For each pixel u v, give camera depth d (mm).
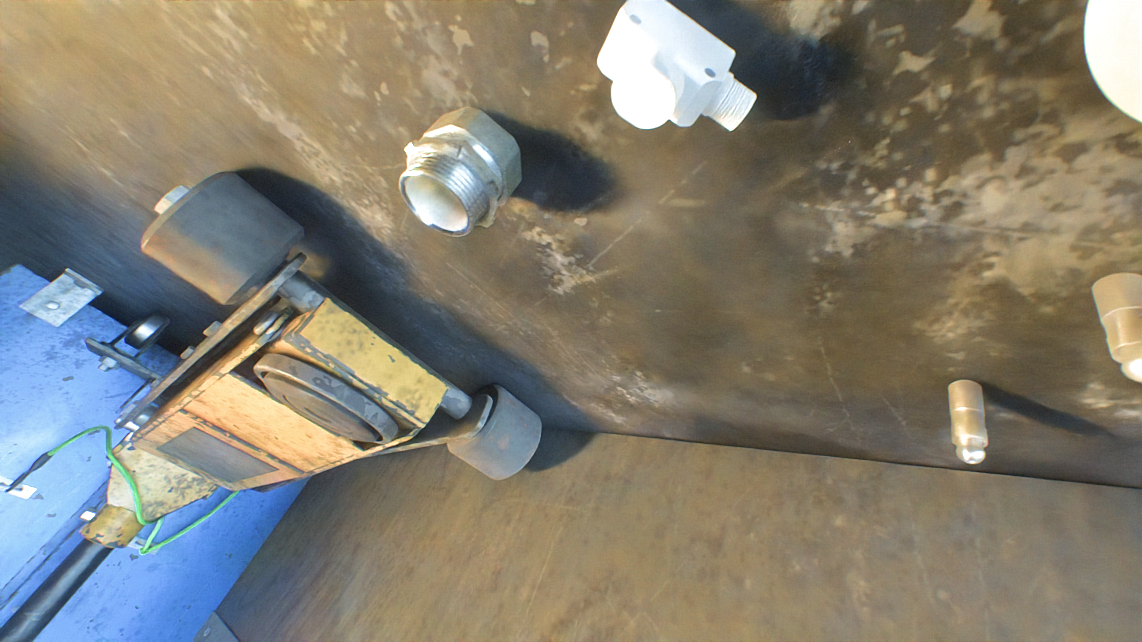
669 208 191
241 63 218
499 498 426
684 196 184
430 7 161
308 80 210
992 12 110
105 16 227
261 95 230
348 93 207
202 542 843
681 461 351
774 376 255
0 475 672
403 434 391
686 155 169
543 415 440
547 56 159
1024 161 131
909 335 197
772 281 201
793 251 185
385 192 255
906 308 186
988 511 237
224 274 274
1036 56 113
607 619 303
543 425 463
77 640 719
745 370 261
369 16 173
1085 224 138
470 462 393
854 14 120
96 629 735
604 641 295
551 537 368
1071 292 156
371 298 375
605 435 407
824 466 294
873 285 183
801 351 230
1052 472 232
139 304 725
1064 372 182
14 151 413
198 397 401
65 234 566
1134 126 116
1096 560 207
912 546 244
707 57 129
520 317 309
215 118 260
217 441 457
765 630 254
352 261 336
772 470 310
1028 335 175
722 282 213
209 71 231
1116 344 135
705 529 308
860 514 266
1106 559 206
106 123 311
